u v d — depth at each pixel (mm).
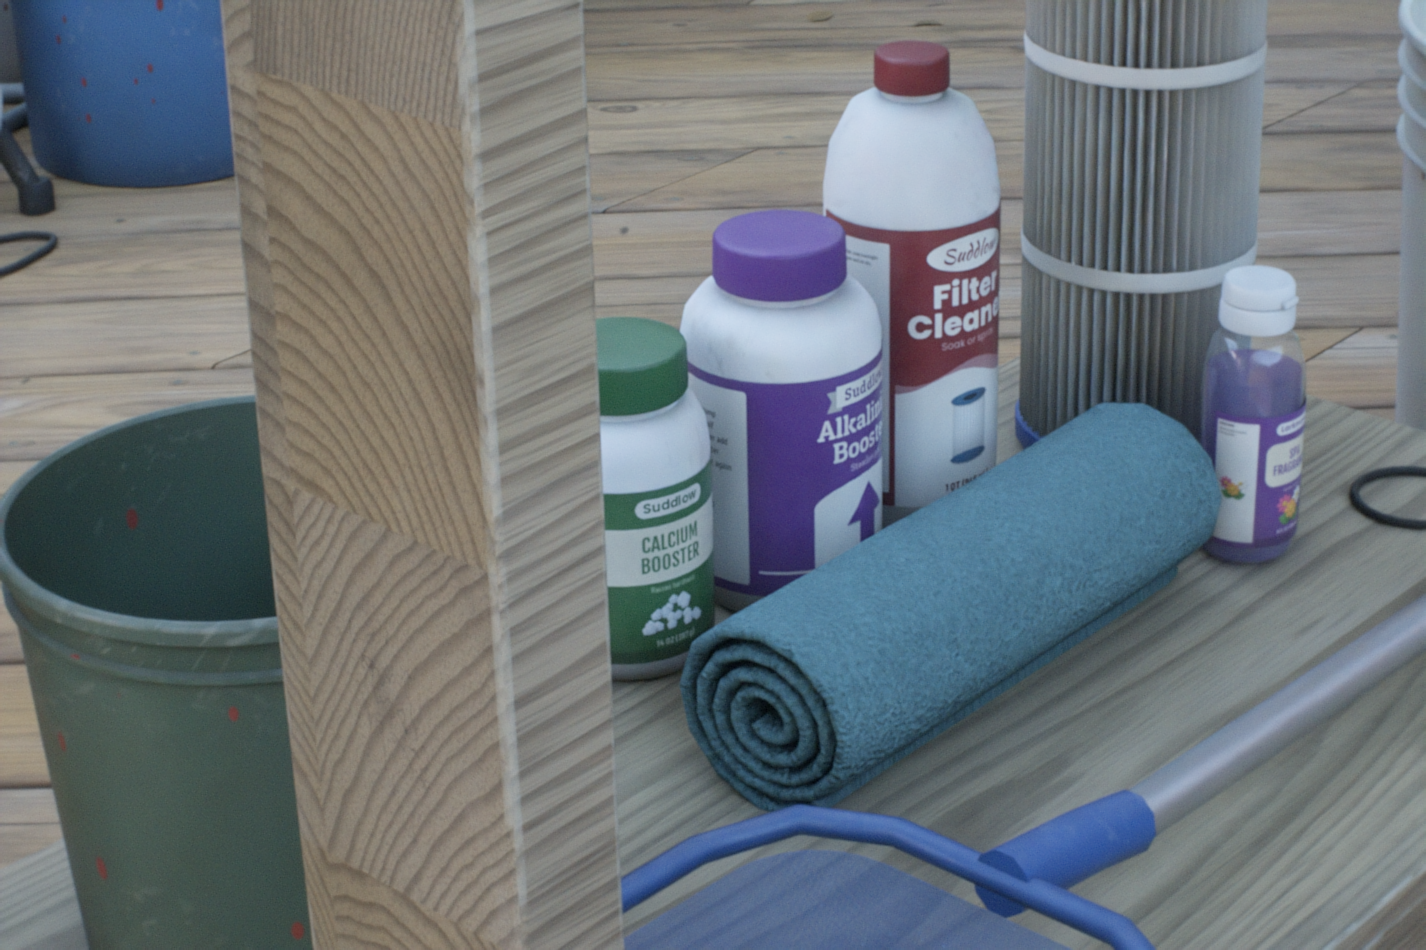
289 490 739
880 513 1369
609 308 2222
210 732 995
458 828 739
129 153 2477
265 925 1035
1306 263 2278
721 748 1215
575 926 752
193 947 1044
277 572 756
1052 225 1440
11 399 2096
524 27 646
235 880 1025
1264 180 2448
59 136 2500
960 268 1369
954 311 1377
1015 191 2432
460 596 704
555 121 663
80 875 1072
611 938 765
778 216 1336
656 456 1260
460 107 643
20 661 1751
